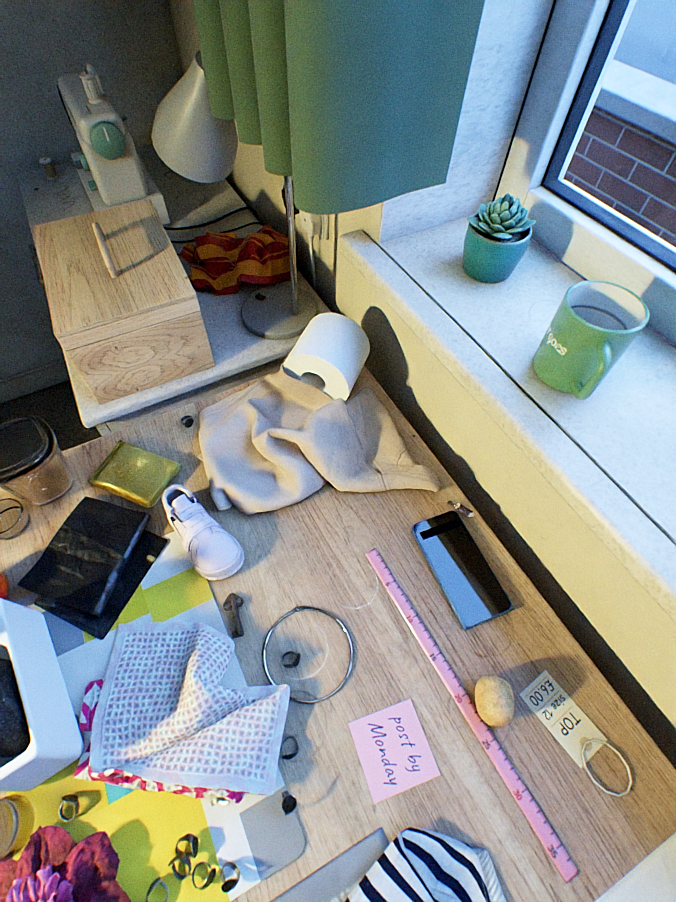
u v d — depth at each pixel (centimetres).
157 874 43.8
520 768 48.3
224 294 93.7
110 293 69.7
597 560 52.8
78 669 54.0
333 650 55.1
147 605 58.1
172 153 67.5
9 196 128.8
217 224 108.5
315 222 81.0
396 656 54.6
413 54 38.3
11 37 106.1
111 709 50.0
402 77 39.1
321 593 58.9
